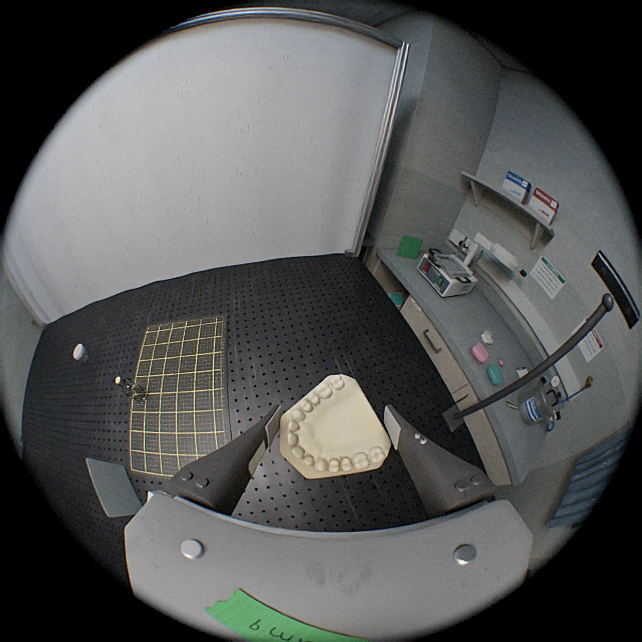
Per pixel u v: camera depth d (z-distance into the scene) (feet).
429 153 1.888
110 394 0.969
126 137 0.518
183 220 1.544
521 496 1.072
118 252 1.339
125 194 0.965
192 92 0.537
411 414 1.340
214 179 1.360
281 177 1.607
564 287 1.275
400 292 4.401
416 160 1.985
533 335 1.982
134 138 0.586
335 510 0.854
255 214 1.829
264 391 1.339
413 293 2.630
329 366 1.544
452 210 2.892
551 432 1.322
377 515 0.830
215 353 1.454
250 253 2.191
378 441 0.310
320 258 2.517
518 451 1.106
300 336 1.692
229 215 1.725
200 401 1.185
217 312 1.734
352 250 2.619
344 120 1.219
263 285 2.046
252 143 1.210
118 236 1.215
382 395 1.429
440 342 2.317
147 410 1.017
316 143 1.389
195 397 1.195
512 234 2.028
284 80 0.742
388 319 1.963
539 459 1.376
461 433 1.229
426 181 2.308
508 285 2.325
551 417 0.972
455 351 2.039
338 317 1.888
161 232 1.493
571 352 1.200
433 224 3.096
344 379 0.385
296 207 1.937
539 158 0.810
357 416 0.358
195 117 0.775
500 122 1.021
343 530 0.755
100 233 1.042
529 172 1.162
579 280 0.959
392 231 3.018
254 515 0.764
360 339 1.754
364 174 1.795
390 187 2.413
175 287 1.875
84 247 0.974
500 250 1.867
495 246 1.949
